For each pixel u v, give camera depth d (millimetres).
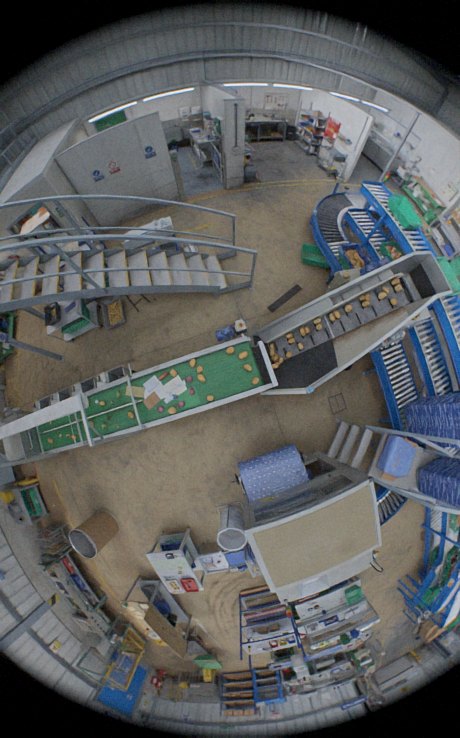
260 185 4310
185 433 3460
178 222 4106
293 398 3538
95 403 2708
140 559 3054
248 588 2959
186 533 2969
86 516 3175
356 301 2387
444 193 3192
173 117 3499
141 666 1912
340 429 3234
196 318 3748
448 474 1802
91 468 3342
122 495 3276
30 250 2743
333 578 1775
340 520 1687
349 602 2061
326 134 3610
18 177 1624
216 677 2099
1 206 1000
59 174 2029
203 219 4109
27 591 1475
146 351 3665
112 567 2984
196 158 4569
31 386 3573
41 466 3309
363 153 4792
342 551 1622
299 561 1620
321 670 1739
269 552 1647
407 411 2697
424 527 2935
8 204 1052
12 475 2808
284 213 4141
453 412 1779
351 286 2320
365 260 3025
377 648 2104
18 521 2377
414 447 2287
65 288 2282
